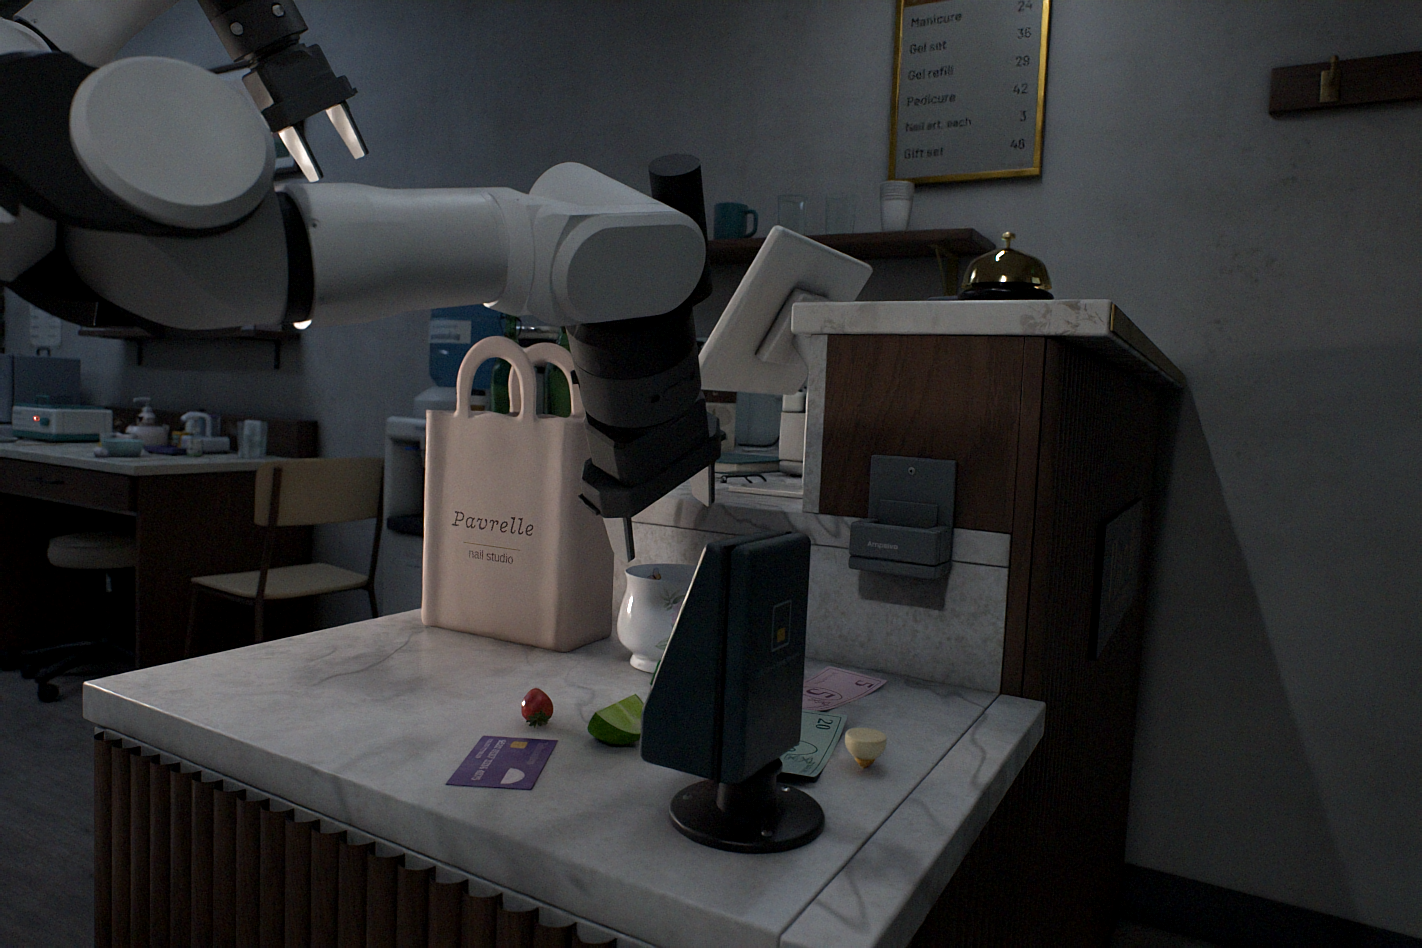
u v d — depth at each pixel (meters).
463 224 0.498
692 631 0.514
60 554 2.901
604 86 2.455
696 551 0.968
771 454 1.951
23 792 2.212
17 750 2.456
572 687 0.780
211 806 0.634
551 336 2.183
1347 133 1.657
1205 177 1.771
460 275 0.503
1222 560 1.779
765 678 0.520
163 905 0.664
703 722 0.513
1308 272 1.694
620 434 0.667
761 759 0.523
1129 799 1.875
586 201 0.577
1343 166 1.662
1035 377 0.795
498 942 0.499
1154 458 1.789
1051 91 1.904
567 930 0.482
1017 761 0.699
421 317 2.816
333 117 1.069
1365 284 1.652
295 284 0.446
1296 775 1.729
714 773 0.510
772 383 1.165
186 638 2.733
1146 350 1.025
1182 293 1.798
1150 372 1.271
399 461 2.432
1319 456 1.695
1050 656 0.857
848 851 0.511
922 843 0.524
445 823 0.532
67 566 2.905
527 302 0.531
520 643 0.907
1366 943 1.679
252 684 0.744
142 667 2.624
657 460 0.688
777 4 2.201
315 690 0.737
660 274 0.562
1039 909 0.919
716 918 0.444
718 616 0.507
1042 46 1.892
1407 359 1.625
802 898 0.459
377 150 2.890
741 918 0.439
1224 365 1.767
